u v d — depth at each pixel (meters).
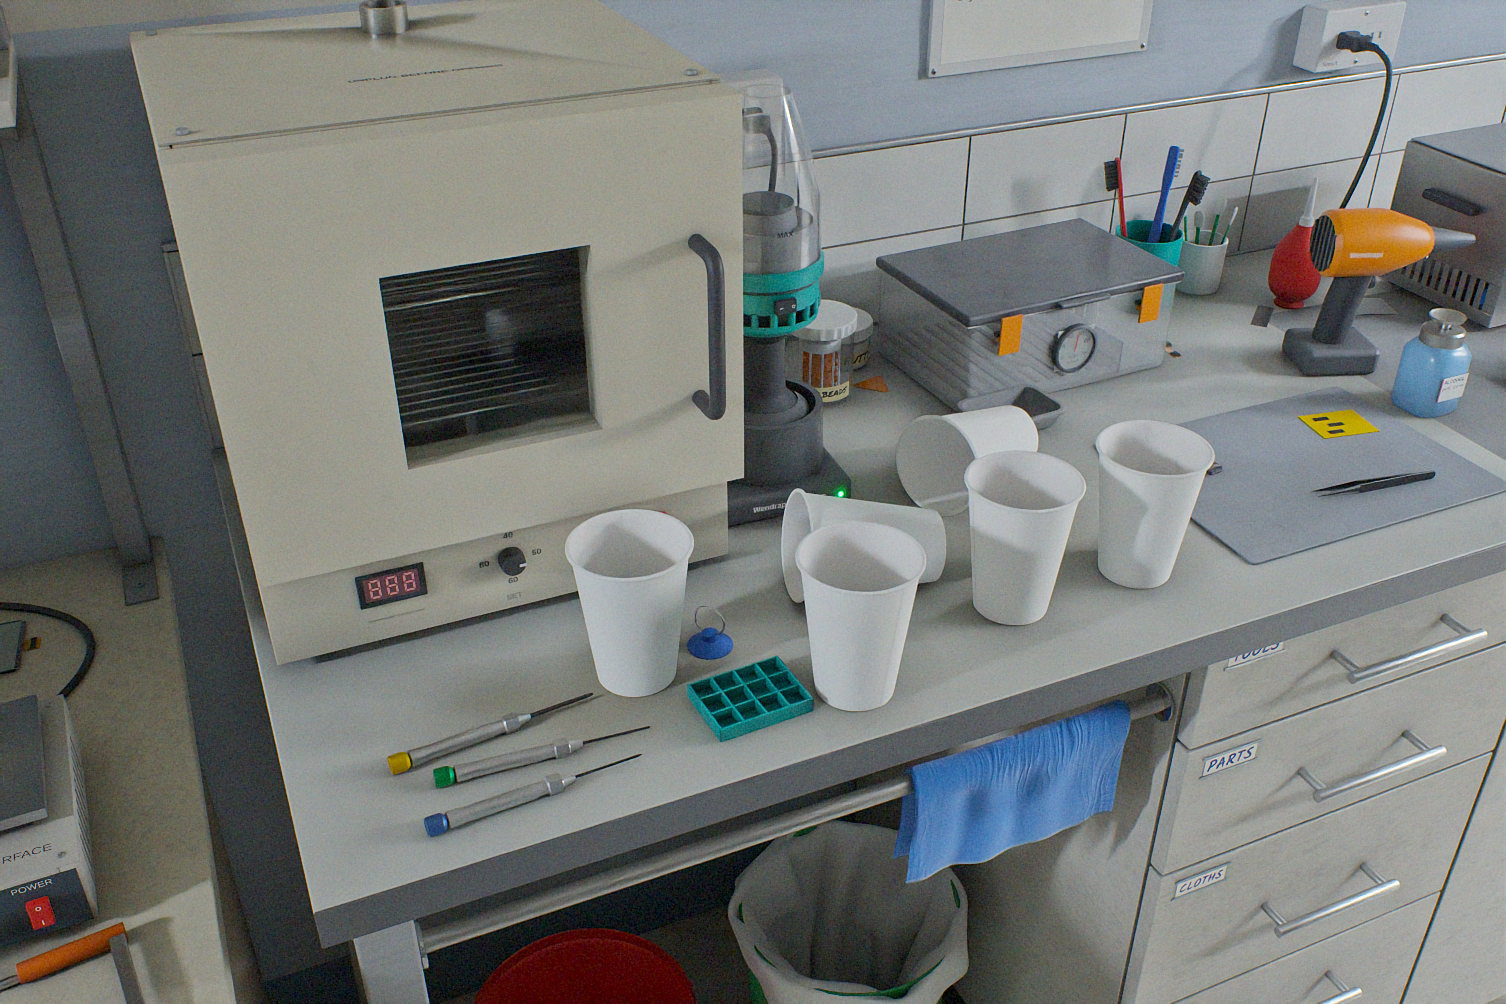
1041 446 1.313
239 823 1.536
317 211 0.834
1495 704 1.359
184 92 0.904
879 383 1.423
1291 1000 1.491
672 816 0.916
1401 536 1.180
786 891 1.603
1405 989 1.605
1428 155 1.543
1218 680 1.147
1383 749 1.312
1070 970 1.453
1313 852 1.354
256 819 1.543
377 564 1.008
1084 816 1.210
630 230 0.924
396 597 1.026
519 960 1.596
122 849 0.984
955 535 1.183
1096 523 1.198
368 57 0.980
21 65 1.095
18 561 1.289
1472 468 1.272
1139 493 1.059
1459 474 1.262
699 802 0.920
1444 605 1.234
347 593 1.009
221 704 1.453
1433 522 1.199
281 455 0.900
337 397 0.897
